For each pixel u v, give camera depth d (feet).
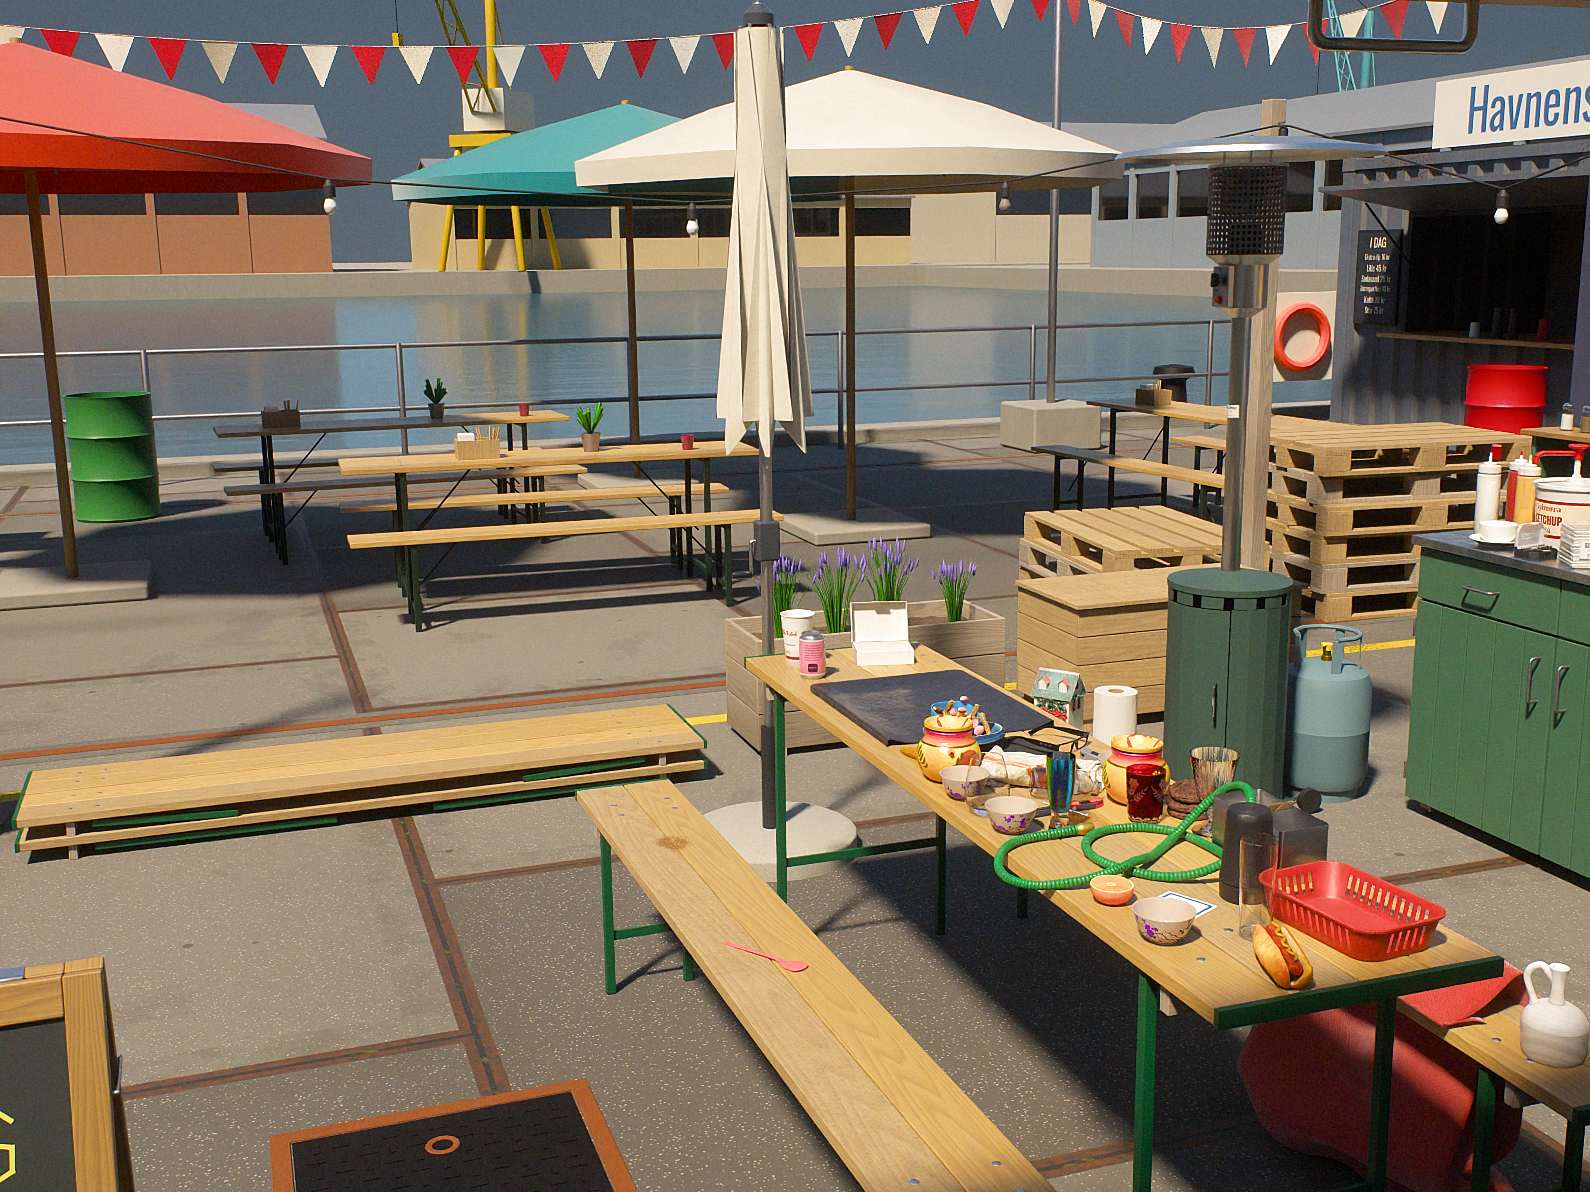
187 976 13.869
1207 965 8.015
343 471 26.894
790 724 19.623
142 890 15.764
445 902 15.370
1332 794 17.799
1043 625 21.027
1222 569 17.070
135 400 37.490
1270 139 15.311
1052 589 20.987
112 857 16.641
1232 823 8.710
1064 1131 11.273
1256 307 16.330
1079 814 10.096
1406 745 19.846
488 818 17.640
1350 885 8.996
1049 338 49.008
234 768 17.836
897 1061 9.112
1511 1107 9.856
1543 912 14.876
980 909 15.059
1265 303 16.407
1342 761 17.633
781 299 15.354
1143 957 8.140
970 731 10.728
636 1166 10.902
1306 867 8.775
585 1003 13.269
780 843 13.804
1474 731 16.445
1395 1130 10.008
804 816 16.862
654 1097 11.784
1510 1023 9.492
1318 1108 10.613
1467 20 4.616
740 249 15.241
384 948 14.370
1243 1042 12.504
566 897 15.452
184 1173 10.899
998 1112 11.528
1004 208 20.194
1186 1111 11.518
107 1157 6.550
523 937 14.562
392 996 13.440
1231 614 16.567
